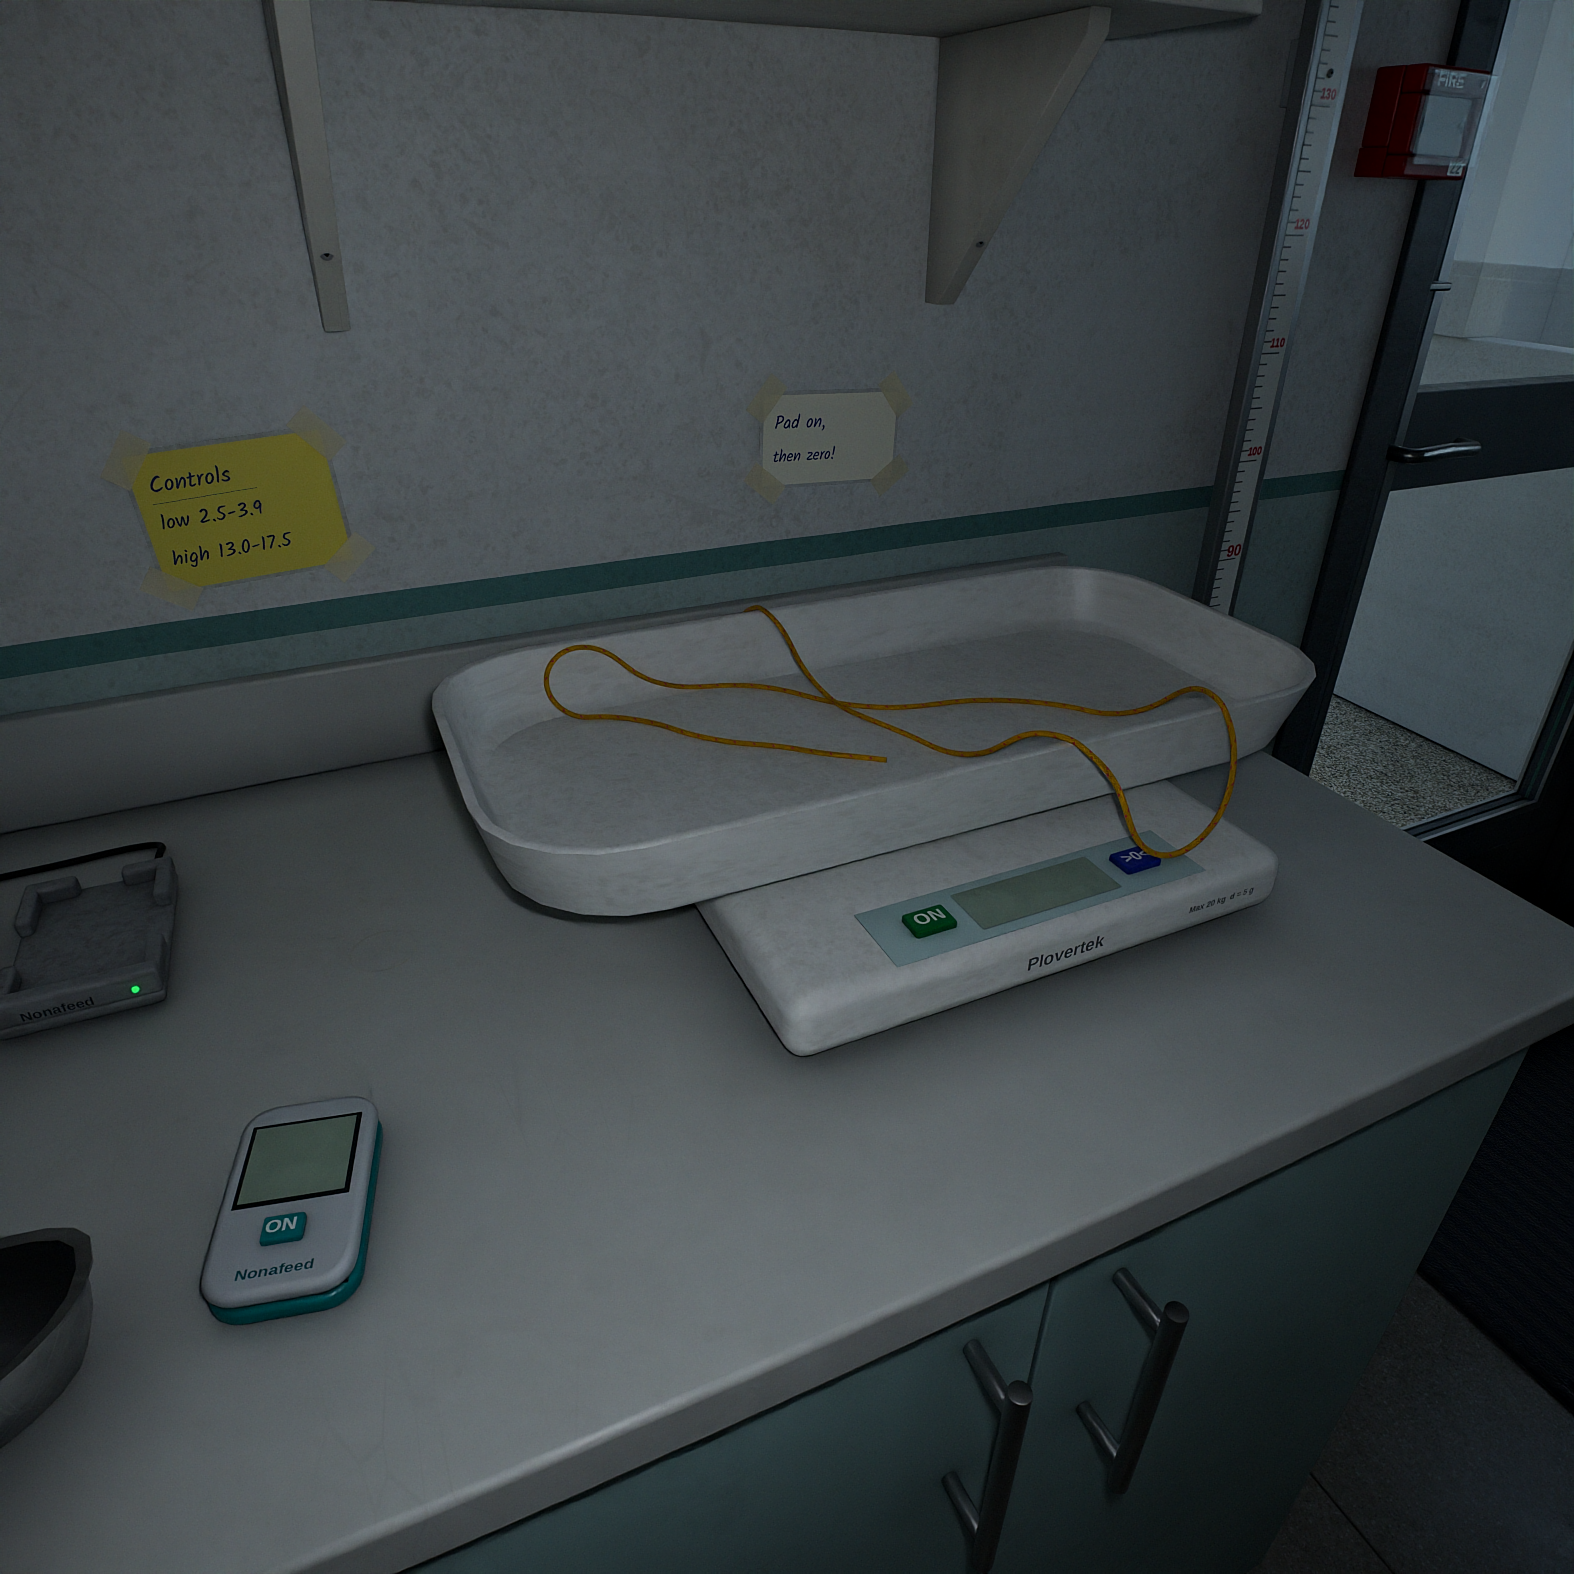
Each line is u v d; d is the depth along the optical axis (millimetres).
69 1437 348
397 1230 424
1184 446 1001
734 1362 376
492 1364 375
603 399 750
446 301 678
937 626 806
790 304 776
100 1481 336
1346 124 909
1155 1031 528
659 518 810
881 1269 410
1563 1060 1726
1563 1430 1199
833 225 762
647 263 720
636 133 679
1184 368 958
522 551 776
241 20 567
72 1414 355
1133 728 585
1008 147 688
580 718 686
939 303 801
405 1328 386
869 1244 420
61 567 653
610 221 697
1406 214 985
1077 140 810
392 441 703
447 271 670
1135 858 577
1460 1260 1397
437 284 671
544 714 691
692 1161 456
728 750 652
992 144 702
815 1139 467
